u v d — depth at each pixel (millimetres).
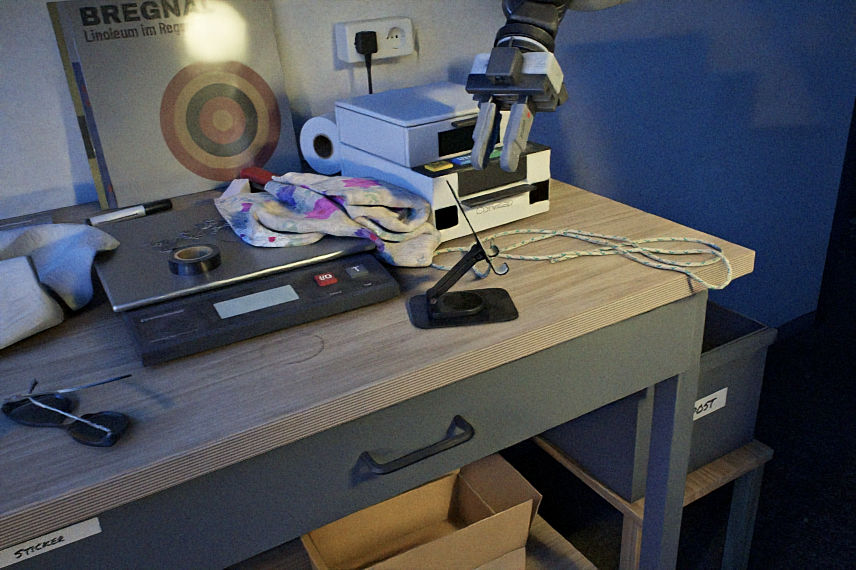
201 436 656
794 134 2194
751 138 2102
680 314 954
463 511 1507
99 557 655
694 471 1420
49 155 1223
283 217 940
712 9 1860
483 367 781
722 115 2009
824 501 1836
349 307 844
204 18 1253
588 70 1728
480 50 1565
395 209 1002
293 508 745
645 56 1801
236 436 658
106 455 638
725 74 1962
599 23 1698
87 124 1193
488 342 778
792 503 1835
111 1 1183
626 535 1371
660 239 994
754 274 2328
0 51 1141
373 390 718
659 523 1144
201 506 690
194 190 1281
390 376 728
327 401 696
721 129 2026
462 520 1515
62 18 1157
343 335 807
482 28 1550
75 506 604
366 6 1409
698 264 917
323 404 694
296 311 814
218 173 1297
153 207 1188
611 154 1852
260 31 1299
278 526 743
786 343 2509
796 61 2088
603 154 1839
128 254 923
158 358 757
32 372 769
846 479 1902
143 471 624
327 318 844
